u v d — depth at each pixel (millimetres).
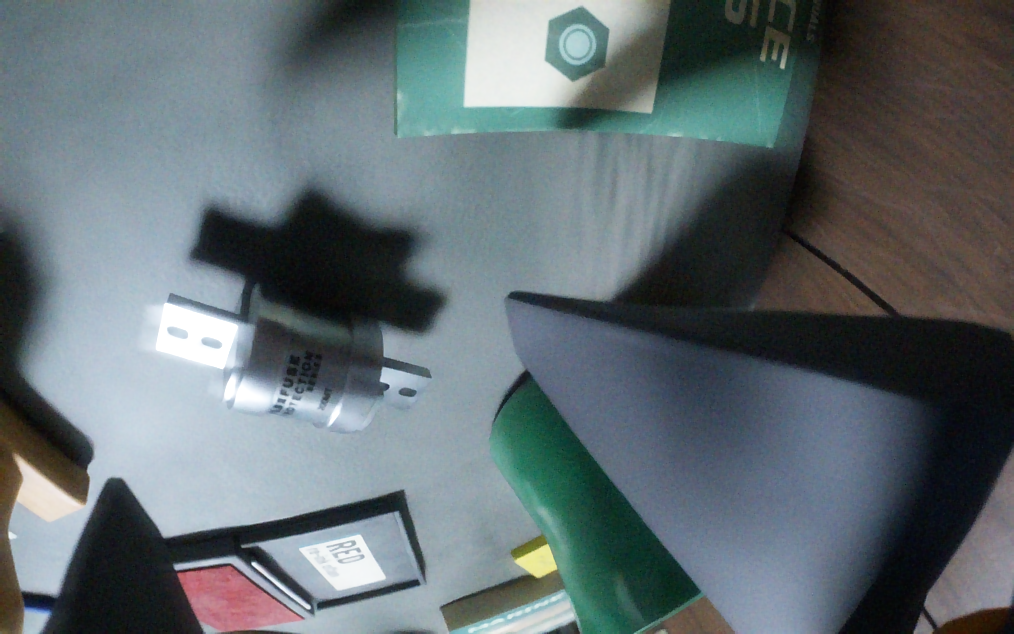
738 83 103
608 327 59
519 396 147
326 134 80
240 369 73
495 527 228
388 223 98
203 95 63
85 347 78
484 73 80
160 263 78
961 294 98
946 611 98
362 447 143
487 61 79
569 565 119
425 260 108
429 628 341
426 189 97
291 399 82
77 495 84
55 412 82
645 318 56
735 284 174
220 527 141
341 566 191
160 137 63
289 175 81
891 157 113
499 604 305
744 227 152
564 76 87
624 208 123
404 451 153
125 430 97
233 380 73
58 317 70
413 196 96
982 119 69
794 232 178
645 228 131
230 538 144
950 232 97
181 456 112
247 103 68
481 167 98
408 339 122
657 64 92
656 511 66
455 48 75
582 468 126
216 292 89
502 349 139
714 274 162
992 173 72
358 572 202
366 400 90
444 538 214
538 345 74
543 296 72
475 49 76
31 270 60
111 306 77
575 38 81
